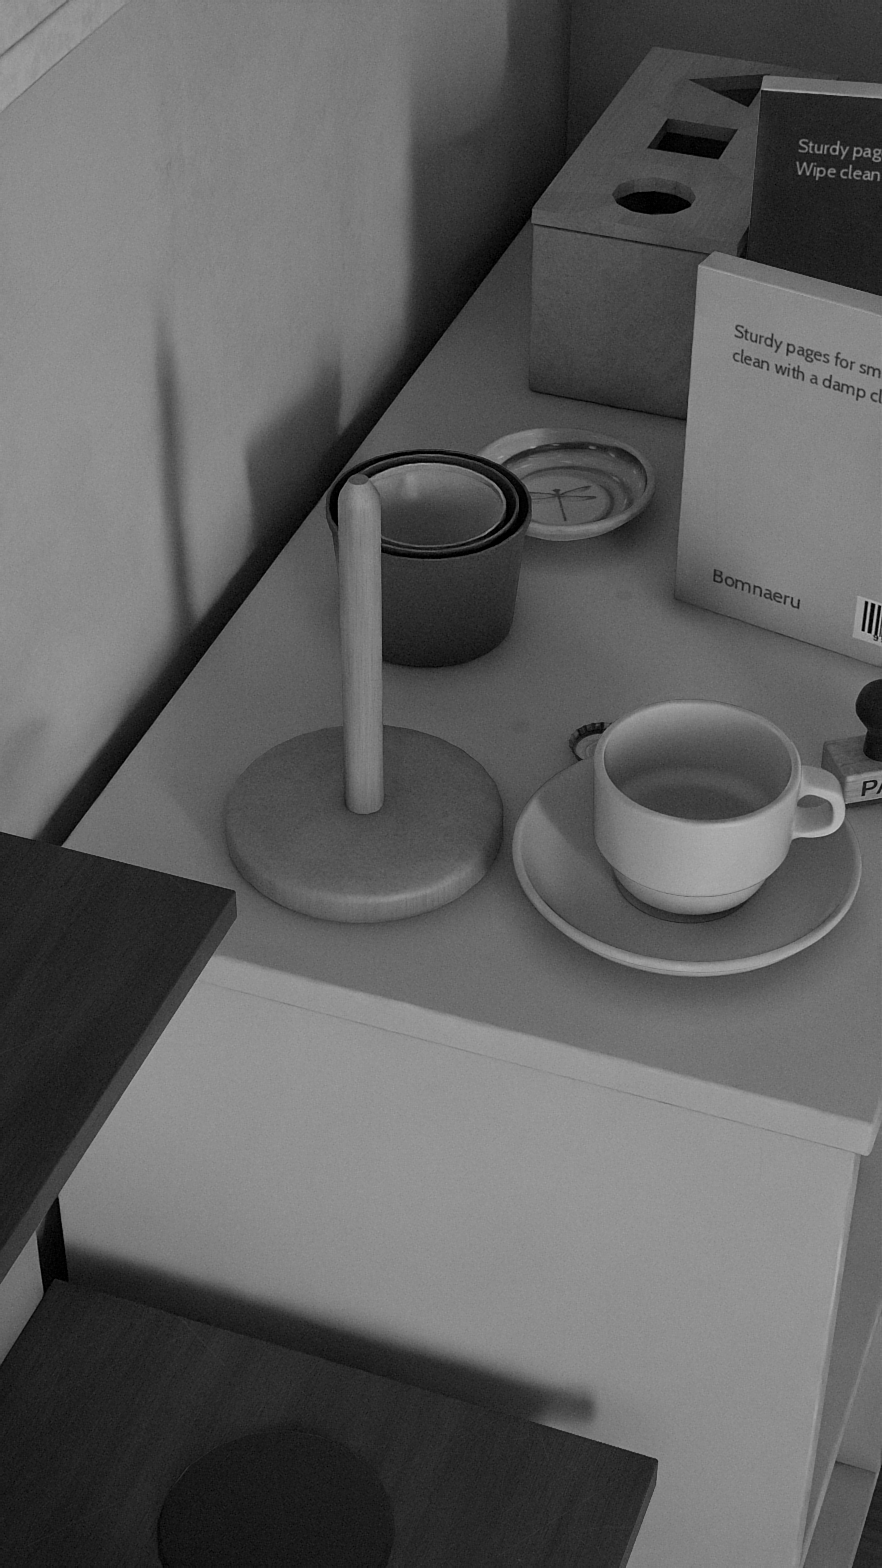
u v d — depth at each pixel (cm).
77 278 107.3
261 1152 115.8
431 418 142.0
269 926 110.1
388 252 142.4
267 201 124.6
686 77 150.3
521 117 159.9
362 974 107.9
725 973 105.5
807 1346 110.8
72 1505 111.8
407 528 127.5
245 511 130.8
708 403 121.3
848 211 133.0
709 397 121.1
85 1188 121.8
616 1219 110.3
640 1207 109.3
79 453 111.1
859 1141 102.1
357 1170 114.2
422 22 139.5
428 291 150.4
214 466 125.7
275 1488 112.2
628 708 122.0
